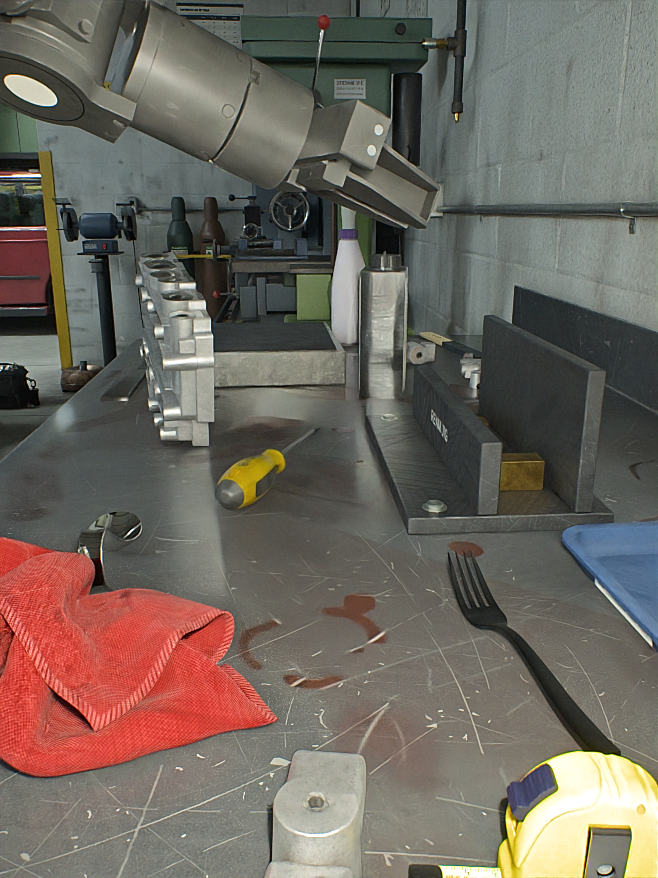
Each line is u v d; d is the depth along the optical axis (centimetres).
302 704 39.5
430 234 247.6
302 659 43.5
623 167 107.3
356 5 409.1
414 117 222.6
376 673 42.2
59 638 36.4
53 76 33.5
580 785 25.9
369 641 45.2
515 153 156.5
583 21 120.3
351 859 28.0
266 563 55.3
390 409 97.7
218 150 39.1
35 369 560.9
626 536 56.2
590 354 115.8
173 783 34.1
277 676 41.9
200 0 494.2
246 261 221.6
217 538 59.5
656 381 95.4
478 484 59.3
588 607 49.1
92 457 78.9
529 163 147.7
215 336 121.7
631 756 35.8
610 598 48.7
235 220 535.2
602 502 62.7
